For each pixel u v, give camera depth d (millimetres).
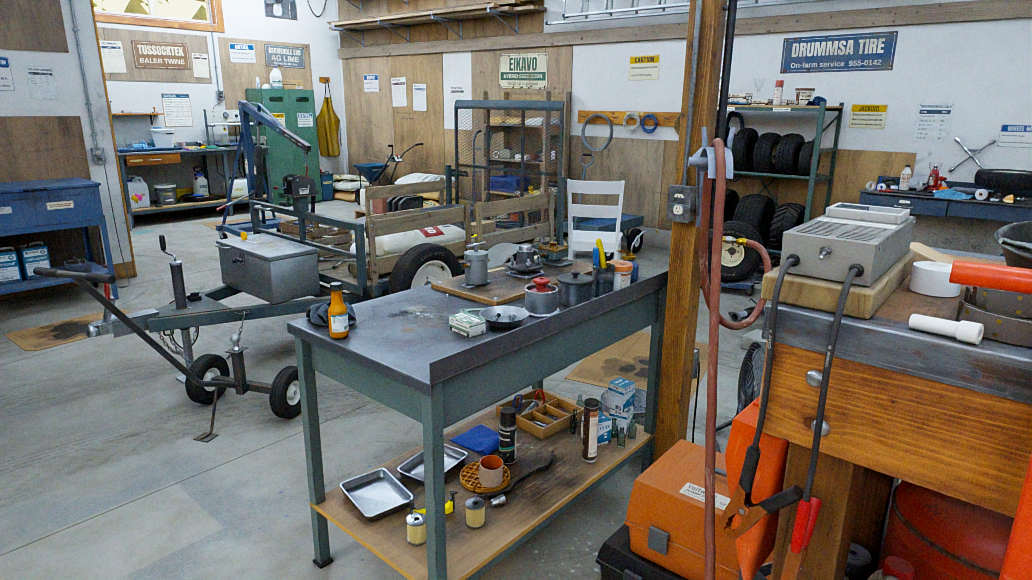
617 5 6630
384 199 7919
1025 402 705
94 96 5057
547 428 2476
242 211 8774
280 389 2979
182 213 8564
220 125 8747
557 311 2010
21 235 4862
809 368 859
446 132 8673
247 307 3472
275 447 2844
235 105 8841
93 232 5219
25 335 4129
